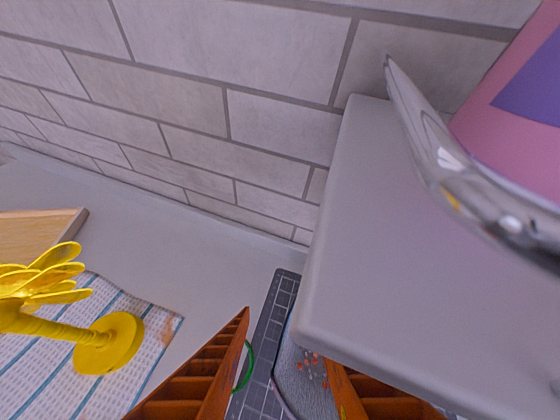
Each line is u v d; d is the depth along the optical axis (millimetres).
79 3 183
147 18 172
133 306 292
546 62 52
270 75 171
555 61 51
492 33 115
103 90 250
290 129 201
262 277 347
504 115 62
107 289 304
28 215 372
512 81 59
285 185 260
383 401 65
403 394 71
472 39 119
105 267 330
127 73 220
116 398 225
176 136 264
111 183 405
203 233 399
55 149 414
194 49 177
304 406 207
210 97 206
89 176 416
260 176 264
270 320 298
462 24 116
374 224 56
